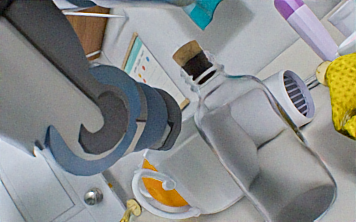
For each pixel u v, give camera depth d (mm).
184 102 962
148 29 942
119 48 1176
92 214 860
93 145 52
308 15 308
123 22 1048
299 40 518
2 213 827
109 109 53
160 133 78
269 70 613
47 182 876
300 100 247
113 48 1222
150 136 75
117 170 1296
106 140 55
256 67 664
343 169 114
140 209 426
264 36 602
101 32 1195
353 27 264
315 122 222
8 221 822
